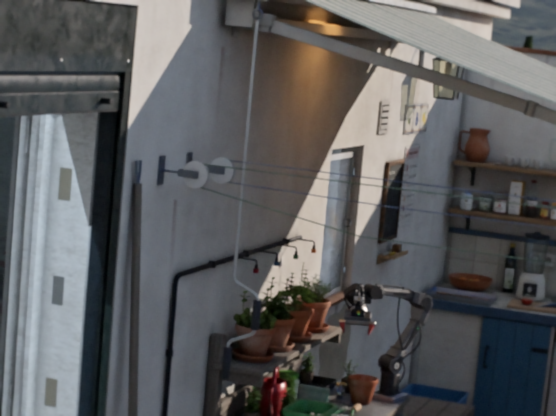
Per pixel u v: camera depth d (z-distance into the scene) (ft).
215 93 16.263
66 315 14.534
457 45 18.574
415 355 26.850
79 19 13.005
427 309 19.435
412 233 25.722
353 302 18.748
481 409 26.450
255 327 16.105
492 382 26.347
